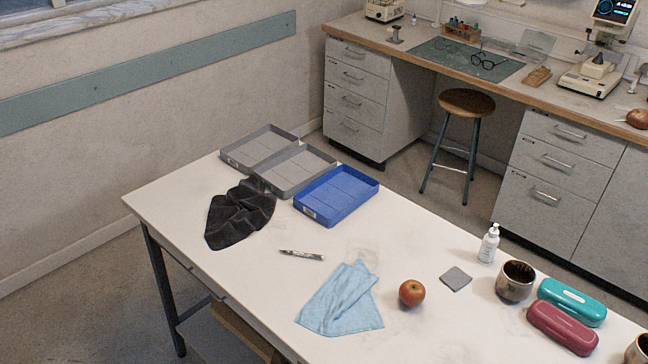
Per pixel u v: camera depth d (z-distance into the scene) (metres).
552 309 1.196
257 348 1.763
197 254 1.371
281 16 2.876
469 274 1.339
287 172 1.685
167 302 1.865
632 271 2.262
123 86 2.313
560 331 1.153
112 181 2.519
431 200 3.010
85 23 2.048
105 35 2.157
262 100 3.092
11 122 2.007
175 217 1.492
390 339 1.166
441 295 1.277
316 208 1.535
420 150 3.458
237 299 1.249
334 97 3.140
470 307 1.249
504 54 2.602
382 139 3.028
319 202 1.559
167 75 2.468
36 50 1.973
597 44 2.267
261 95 3.065
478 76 2.363
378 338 1.167
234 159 1.681
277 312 1.220
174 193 1.585
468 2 2.399
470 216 2.899
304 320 1.199
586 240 2.354
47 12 2.069
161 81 2.475
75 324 2.220
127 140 2.478
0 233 2.195
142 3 2.277
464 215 2.905
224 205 1.539
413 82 3.000
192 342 1.907
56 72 2.070
